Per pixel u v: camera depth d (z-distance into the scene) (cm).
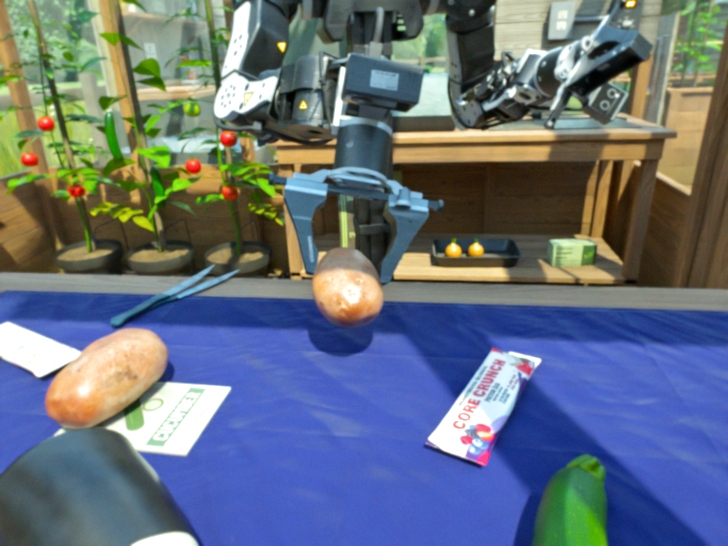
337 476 35.8
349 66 43.9
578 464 31.6
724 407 40.8
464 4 78.6
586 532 26.4
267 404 43.6
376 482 35.1
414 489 34.4
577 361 47.6
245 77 69.5
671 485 33.8
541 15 211.4
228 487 35.2
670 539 30.2
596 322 54.2
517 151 180.4
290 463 37.1
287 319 57.7
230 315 59.2
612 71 59.5
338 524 32.1
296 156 192.9
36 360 48.8
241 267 223.4
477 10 79.7
